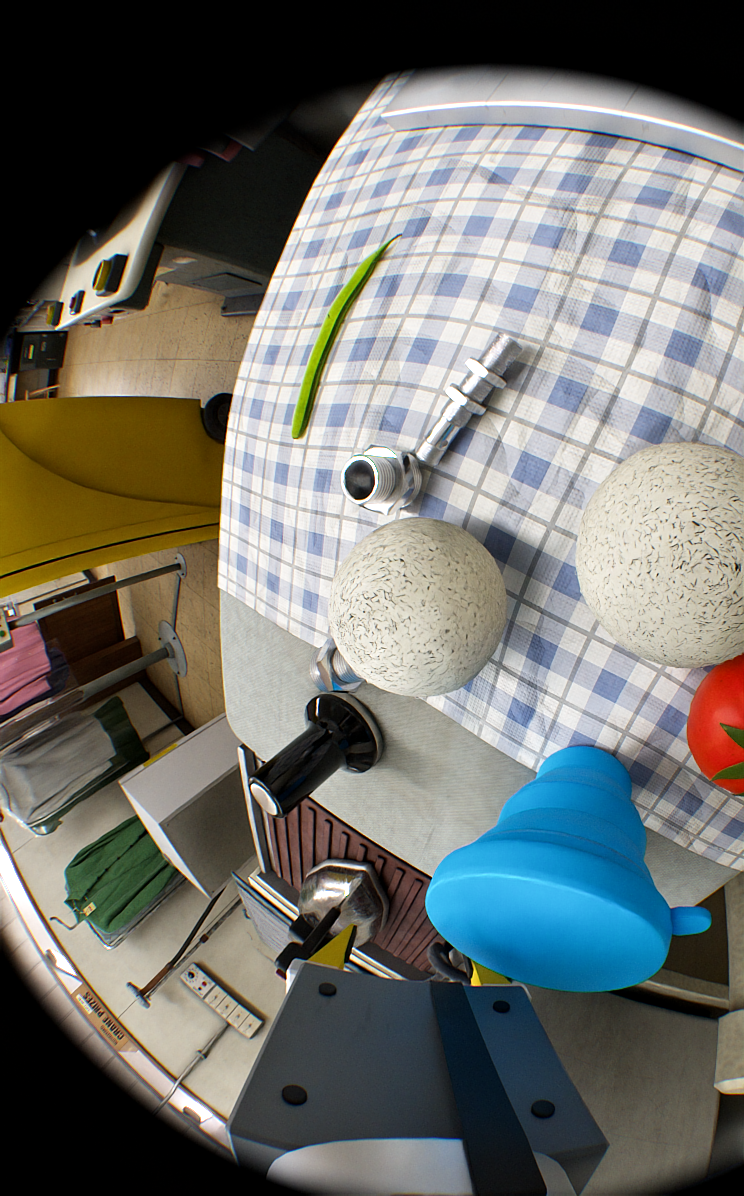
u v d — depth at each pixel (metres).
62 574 0.683
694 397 0.111
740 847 0.168
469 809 0.225
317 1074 0.052
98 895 0.978
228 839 1.269
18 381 1.533
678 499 0.080
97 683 1.544
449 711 0.199
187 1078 0.652
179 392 1.317
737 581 0.078
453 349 0.133
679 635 0.090
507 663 0.178
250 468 0.191
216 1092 0.668
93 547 0.769
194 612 1.811
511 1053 0.074
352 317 0.139
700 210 0.075
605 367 0.118
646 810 0.180
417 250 0.117
